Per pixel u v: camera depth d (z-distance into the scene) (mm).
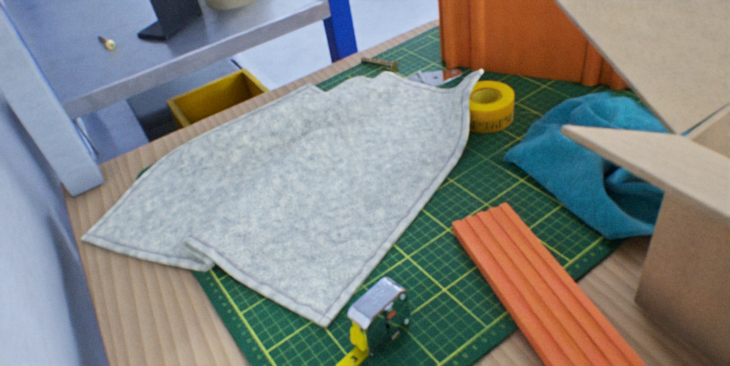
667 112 338
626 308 428
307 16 861
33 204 630
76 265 685
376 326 408
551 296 432
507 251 470
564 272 445
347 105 649
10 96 562
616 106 566
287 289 487
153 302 508
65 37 914
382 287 419
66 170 631
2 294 401
